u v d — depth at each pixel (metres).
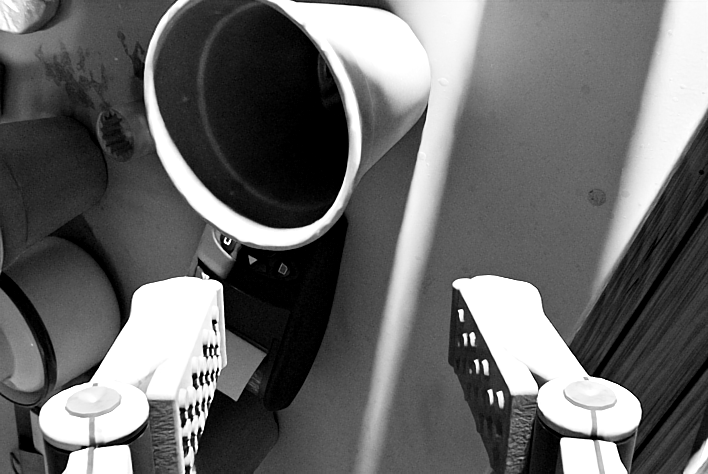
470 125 0.395
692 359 1.296
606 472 0.076
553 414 0.085
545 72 0.363
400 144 0.422
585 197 0.376
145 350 0.097
